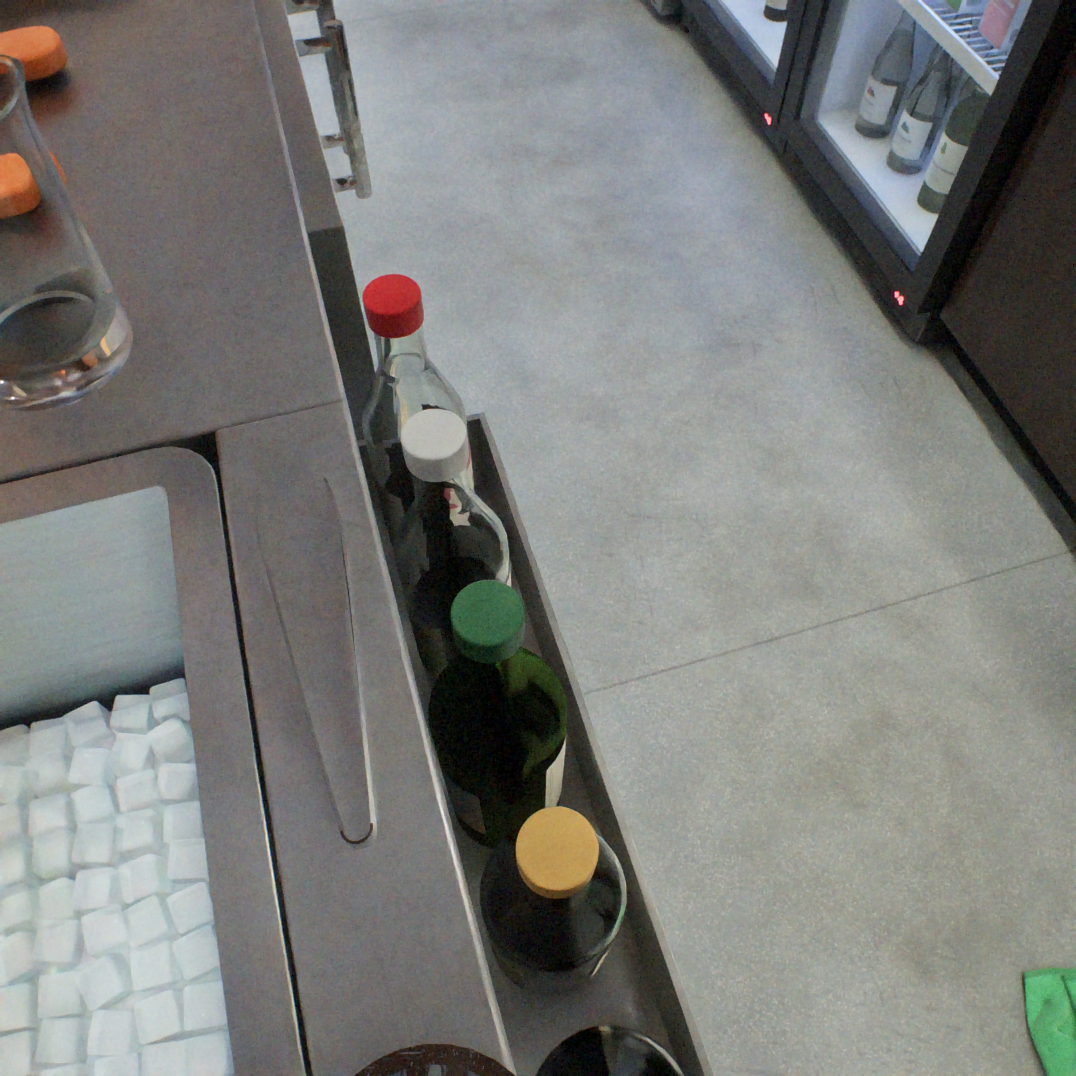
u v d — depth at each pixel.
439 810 0.360
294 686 0.387
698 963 1.166
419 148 2.060
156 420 0.463
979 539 1.513
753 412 1.654
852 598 1.452
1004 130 1.303
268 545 0.424
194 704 0.383
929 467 1.592
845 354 1.732
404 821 0.357
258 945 0.333
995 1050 1.109
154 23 0.668
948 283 1.578
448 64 2.246
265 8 0.744
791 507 1.544
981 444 1.620
